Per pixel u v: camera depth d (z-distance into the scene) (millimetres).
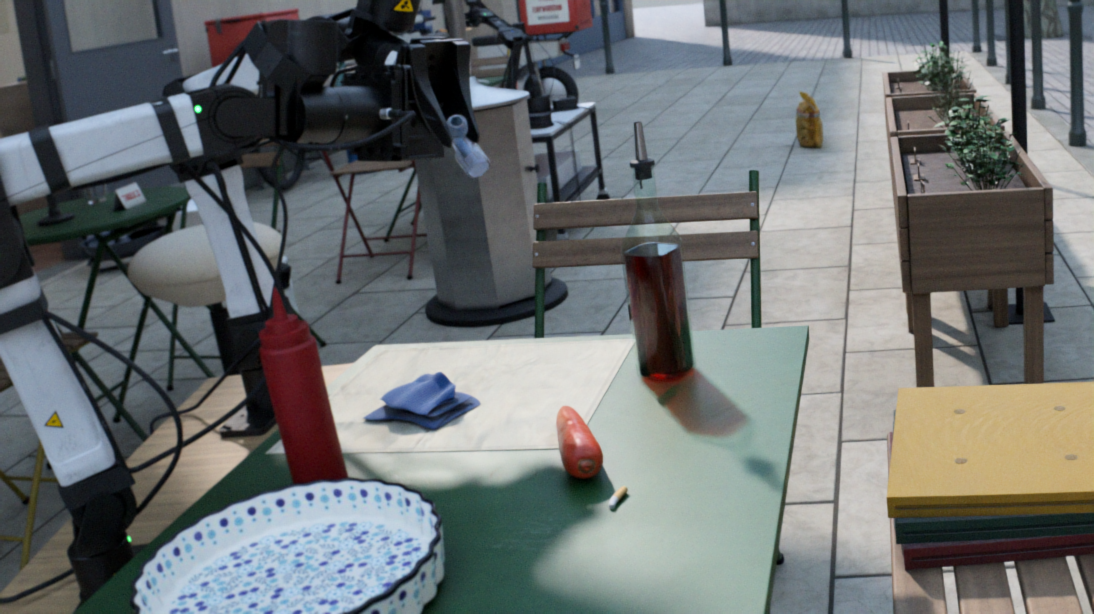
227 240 1275
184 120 855
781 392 1162
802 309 3610
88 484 840
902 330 3357
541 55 8067
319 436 948
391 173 6768
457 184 3537
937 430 1423
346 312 3862
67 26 4754
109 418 2922
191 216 4906
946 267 2485
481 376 1247
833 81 9947
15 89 4873
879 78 9970
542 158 4991
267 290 1316
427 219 3668
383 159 1037
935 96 4063
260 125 896
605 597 790
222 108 871
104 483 849
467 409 1147
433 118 1152
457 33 3554
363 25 1222
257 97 895
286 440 940
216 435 1280
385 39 1197
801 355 1266
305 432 938
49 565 956
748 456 1015
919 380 2598
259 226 2515
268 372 920
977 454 1348
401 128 1037
